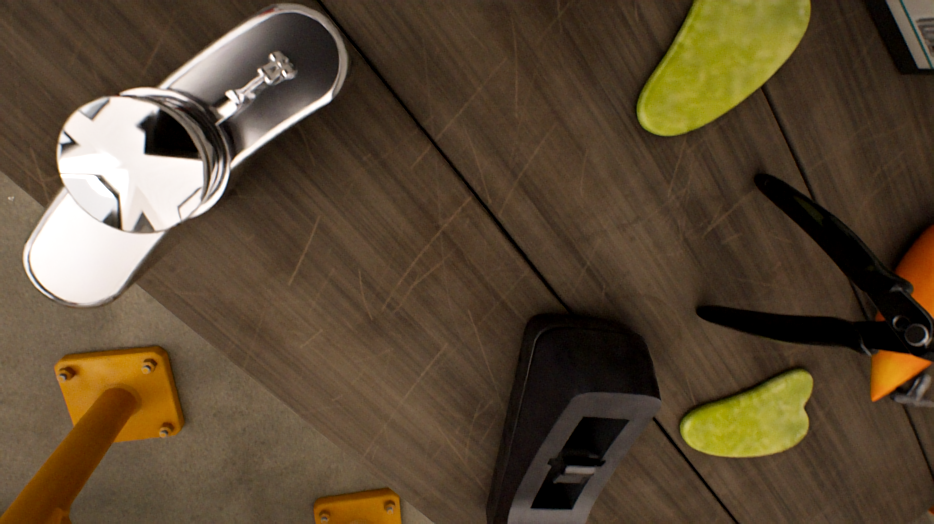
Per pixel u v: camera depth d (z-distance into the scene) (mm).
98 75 191
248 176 214
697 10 217
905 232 288
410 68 211
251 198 217
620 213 251
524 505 265
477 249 244
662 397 297
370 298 243
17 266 1005
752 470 334
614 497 319
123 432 1136
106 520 1245
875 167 269
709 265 271
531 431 247
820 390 320
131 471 1210
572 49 220
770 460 334
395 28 205
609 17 218
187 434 1203
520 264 251
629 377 227
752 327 238
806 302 293
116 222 93
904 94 257
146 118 88
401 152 222
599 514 322
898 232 288
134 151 89
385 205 229
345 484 1336
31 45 184
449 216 236
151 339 1108
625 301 269
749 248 272
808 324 211
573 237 251
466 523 304
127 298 1068
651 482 320
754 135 250
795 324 216
